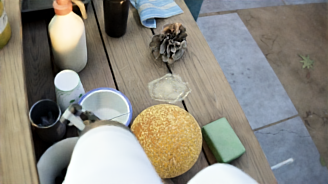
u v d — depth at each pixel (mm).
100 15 859
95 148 219
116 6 714
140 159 206
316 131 1708
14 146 400
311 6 2410
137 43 820
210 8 2149
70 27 614
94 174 177
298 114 1755
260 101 1763
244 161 677
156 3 915
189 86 768
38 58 747
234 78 1827
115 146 219
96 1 889
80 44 662
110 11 731
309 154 1614
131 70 768
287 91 1839
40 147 623
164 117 553
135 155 210
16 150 398
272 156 1577
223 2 2212
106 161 185
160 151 526
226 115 737
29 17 790
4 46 491
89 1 809
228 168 225
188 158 546
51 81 716
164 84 759
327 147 1657
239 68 1877
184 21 893
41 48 766
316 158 1606
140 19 843
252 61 1927
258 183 651
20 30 518
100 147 218
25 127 419
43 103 606
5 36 480
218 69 812
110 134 261
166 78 771
